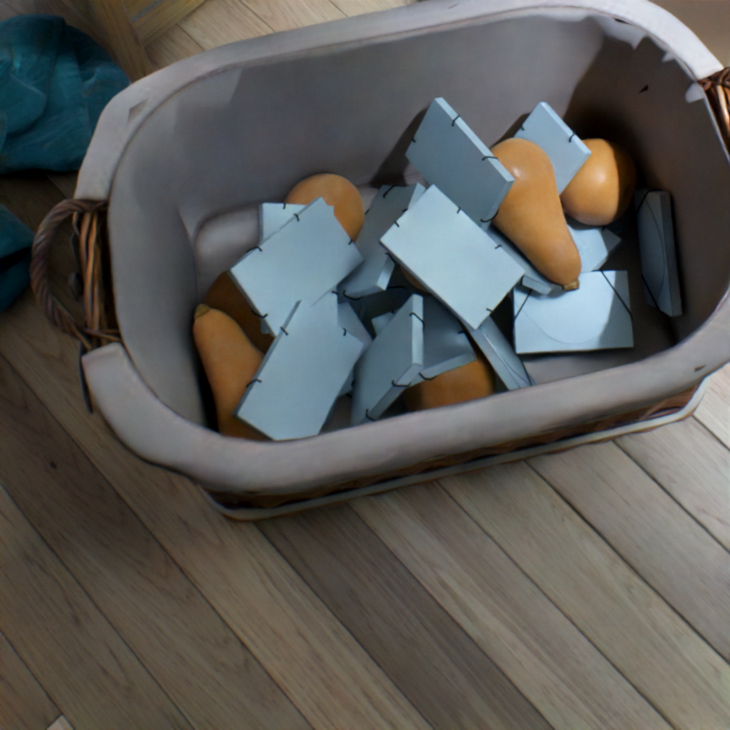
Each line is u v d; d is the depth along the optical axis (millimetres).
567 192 942
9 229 978
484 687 846
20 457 922
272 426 830
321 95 893
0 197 1027
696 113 846
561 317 925
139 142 822
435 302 921
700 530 898
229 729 833
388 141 967
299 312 867
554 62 922
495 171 876
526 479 916
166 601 873
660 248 919
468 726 835
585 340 925
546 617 869
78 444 927
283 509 890
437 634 863
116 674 849
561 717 838
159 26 1050
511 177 874
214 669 851
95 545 891
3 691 843
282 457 707
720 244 829
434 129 918
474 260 876
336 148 957
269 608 871
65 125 1016
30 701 841
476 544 893
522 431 720
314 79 875
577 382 730
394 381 818
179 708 840
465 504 907
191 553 888
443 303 863
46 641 859
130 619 867
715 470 920
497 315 961
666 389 730
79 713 837
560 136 936
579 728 834
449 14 858
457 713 838
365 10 1121
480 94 940
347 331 914
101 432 931
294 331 860
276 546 892
